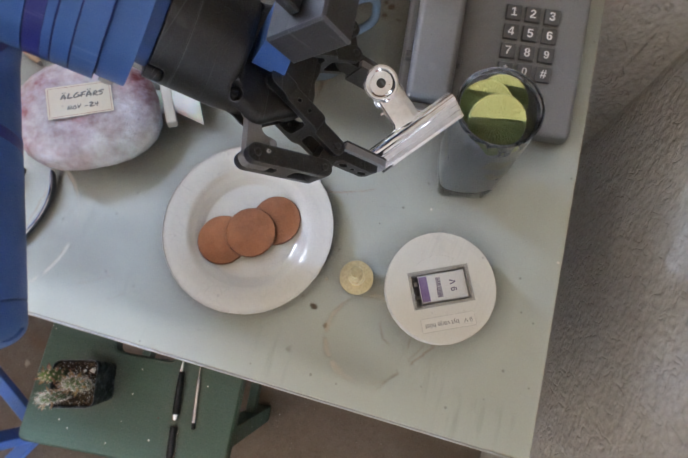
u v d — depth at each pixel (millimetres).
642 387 571
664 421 517
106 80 288
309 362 468
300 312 480
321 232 482
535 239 496
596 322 727
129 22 236
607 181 819
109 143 484
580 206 911
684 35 650
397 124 354
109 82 290
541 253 492
